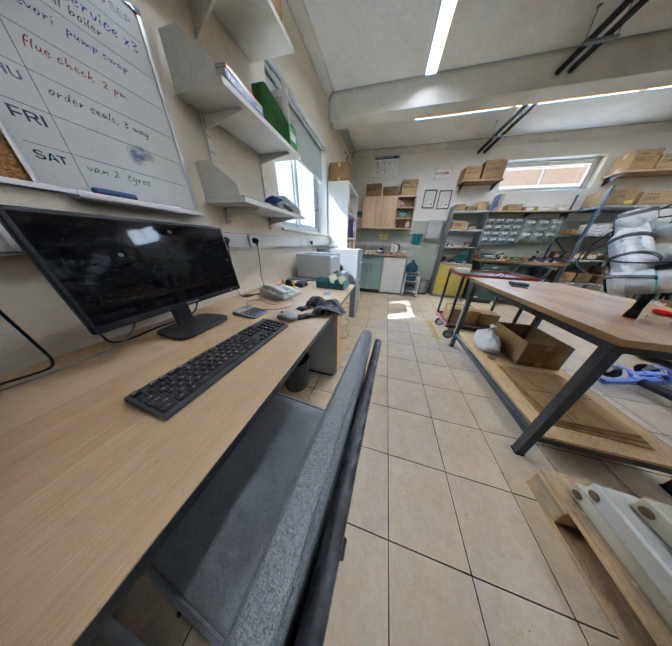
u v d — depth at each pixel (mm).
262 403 377
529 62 1568
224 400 380
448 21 1285
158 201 673
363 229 3886
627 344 563
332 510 149
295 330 687
